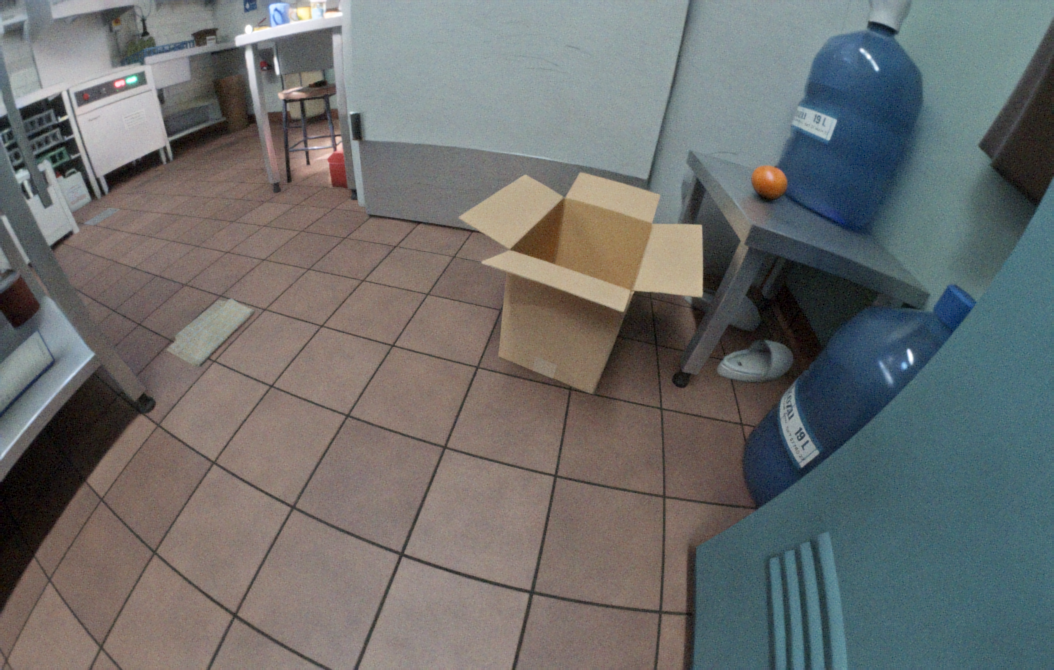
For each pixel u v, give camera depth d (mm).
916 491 146
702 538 507
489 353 806
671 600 431
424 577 449
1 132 732
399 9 783
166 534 403
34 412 307
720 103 818
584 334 653
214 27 2320
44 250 301
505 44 809
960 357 134
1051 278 66
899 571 132
